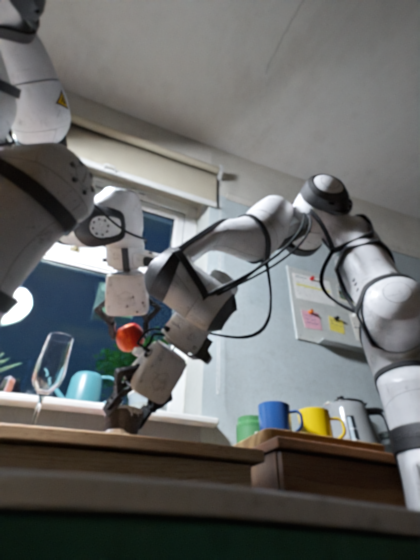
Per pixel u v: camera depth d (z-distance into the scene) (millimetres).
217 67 1774
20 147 428
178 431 1133
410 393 599
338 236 839
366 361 1599
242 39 1682
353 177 2264
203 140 2074
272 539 220
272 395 1328
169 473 626
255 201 1964
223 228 759
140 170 1726
